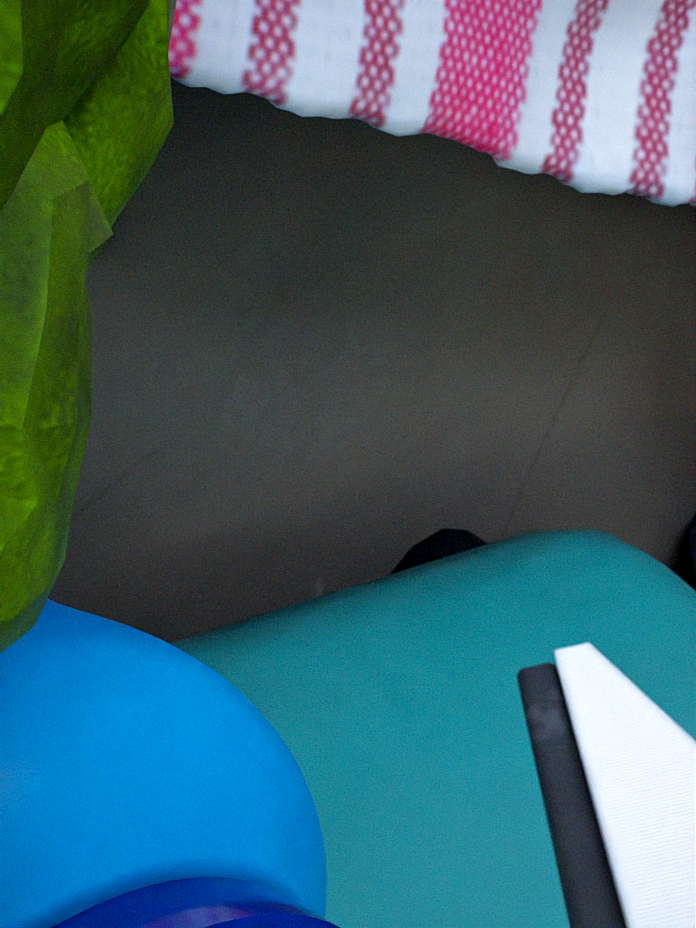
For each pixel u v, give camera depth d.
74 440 0.160
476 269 0.396
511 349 0.413
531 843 0.349
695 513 0.478
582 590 0.398
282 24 0.307
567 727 0.121
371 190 0.370
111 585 0.383
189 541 0.389
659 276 0.428
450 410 0.412
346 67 0.316
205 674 0.244
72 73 0.161
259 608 0.409
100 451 0.365
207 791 0.234
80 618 0.242
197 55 0.298
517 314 0.409
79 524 0.370
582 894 0.103
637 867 0.102
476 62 0.336
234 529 0.394
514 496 0.437
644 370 0.441
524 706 0.125
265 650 0.369
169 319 0.359
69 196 0.157
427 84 0.328
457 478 0.424
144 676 0.235
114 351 0.355
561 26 0.352
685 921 0.096
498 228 0.394
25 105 0.130
